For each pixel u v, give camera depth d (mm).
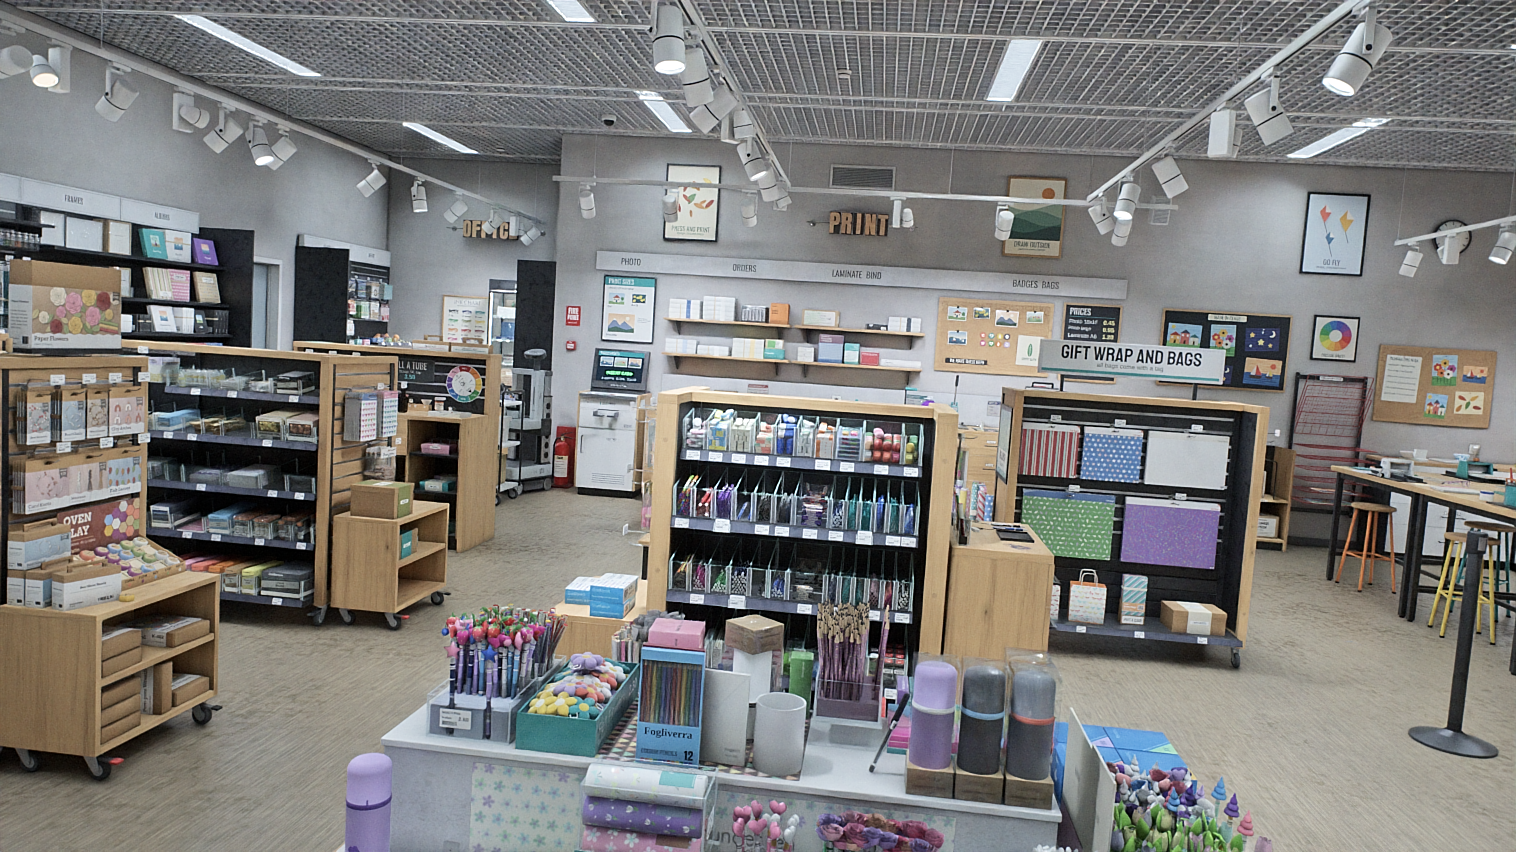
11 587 3180
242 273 8606
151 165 8121
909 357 9603
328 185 10678
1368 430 9167
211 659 3729
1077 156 9292
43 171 7097
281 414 4982
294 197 10089
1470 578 4294
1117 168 9258
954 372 9564
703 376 9849
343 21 6643
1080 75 6773
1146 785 1628
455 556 6672
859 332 9641
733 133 4961
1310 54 6044
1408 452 8950
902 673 3359
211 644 3724
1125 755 1838
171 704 3523
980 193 9417
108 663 3216
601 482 9465
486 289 11903
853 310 9633
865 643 1662
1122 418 5512
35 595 3170
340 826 3038
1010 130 8527
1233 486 5472
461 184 11847
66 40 4814
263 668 4342
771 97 7921
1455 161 8609
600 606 3477
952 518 3737
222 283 8633
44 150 7092
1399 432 9137
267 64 7955
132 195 7942
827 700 1665
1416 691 5075
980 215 9431
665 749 1548
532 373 9426
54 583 3164
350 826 1486
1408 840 3405
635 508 8981
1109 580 5583
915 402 9610
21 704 3193
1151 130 8230
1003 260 9436
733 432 3467
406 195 11935
